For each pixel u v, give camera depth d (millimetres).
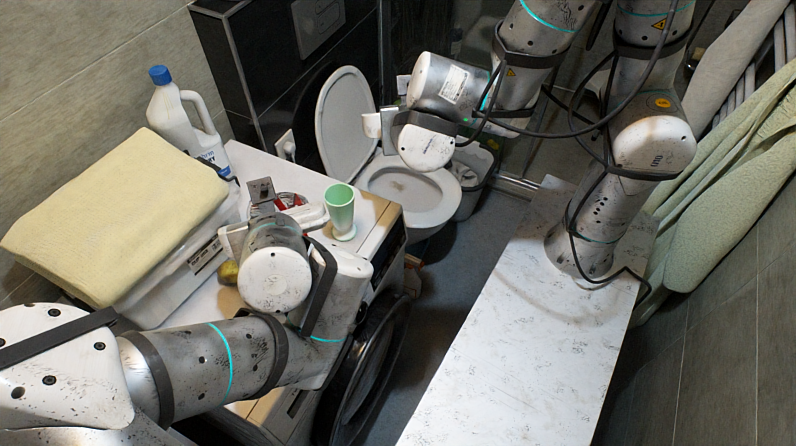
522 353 909
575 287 1003
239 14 1077
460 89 741
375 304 1192
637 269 1033
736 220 1057
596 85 2417
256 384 561
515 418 833
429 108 761
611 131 778
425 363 1786
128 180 914
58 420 316
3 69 781
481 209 2274
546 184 1194
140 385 440
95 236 808
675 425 1067
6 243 814
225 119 1325
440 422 828
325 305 647
